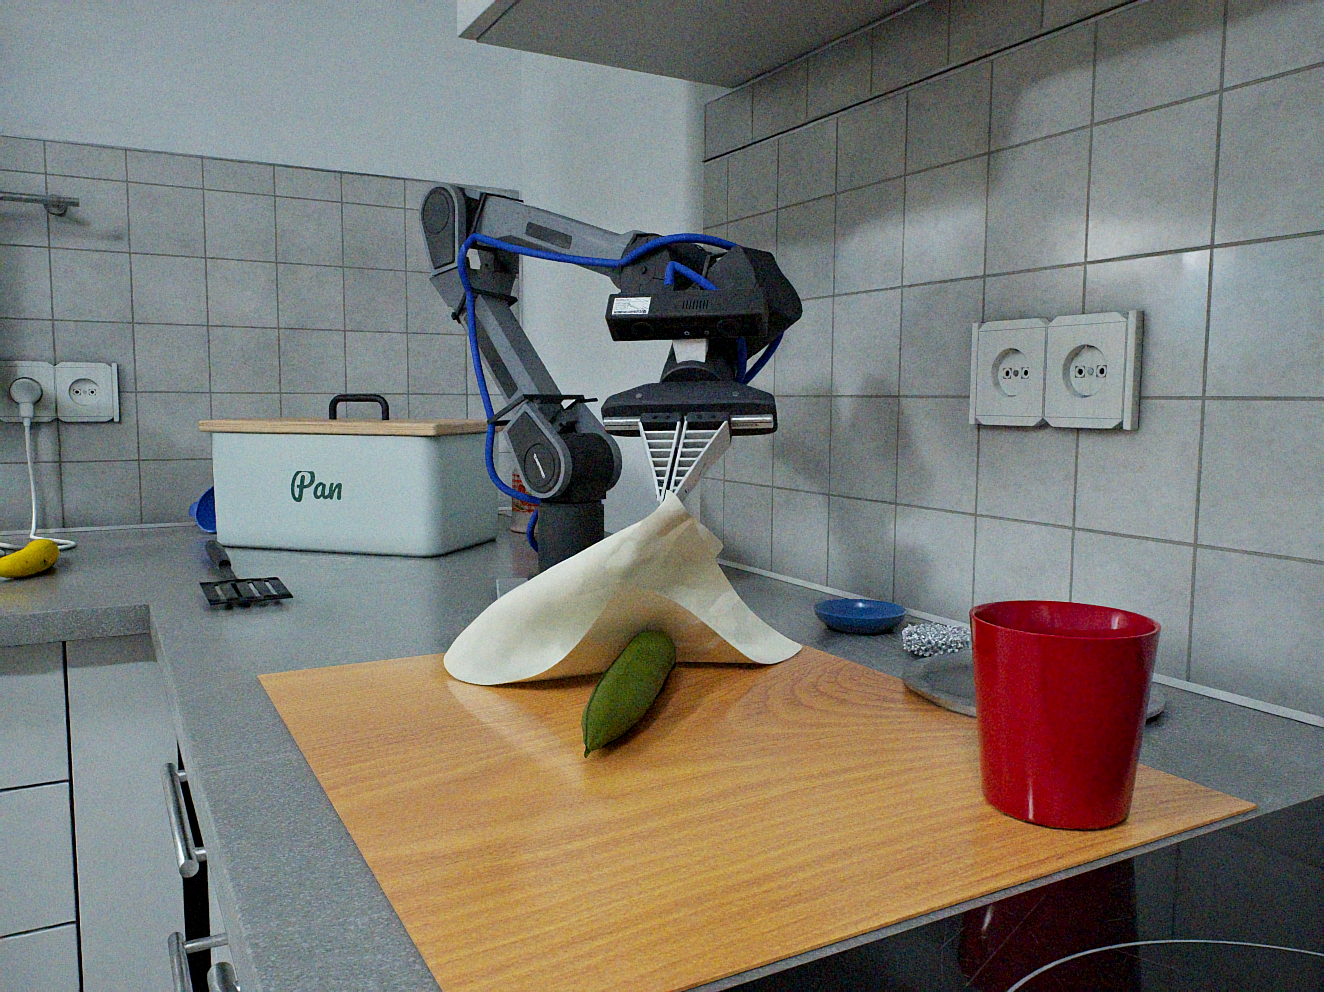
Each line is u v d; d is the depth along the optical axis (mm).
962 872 429
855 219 995
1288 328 640
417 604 981
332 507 1285
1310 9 621
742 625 803
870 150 972
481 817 482
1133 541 743
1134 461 739
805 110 1056
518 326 1041
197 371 1540
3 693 962
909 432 941
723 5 925
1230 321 673
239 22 1533
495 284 1052
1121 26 734
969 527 881
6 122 1404
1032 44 802
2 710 963
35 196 1385
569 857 441
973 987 338
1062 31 776
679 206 1304
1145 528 734
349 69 1615
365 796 506
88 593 1023
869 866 434
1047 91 792
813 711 648
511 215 985
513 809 491
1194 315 694
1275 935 373
